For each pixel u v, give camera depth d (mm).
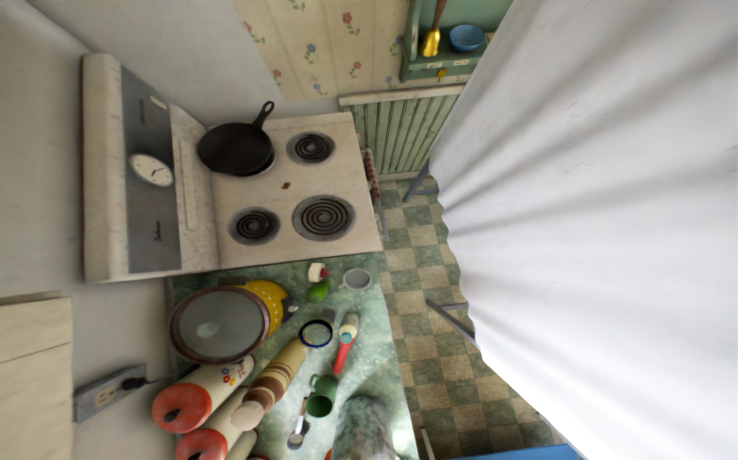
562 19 283
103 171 431
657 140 218
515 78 375
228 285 522
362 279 669
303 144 744
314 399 583
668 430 257
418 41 568
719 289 202
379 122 921
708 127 186
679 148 206
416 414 1428
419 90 751
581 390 372
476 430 1416
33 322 161
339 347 643
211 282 670
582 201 304
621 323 284
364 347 644
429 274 1573
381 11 502
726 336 202
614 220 264
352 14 501
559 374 409
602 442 346
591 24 260
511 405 1441
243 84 657
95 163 434
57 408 164
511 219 455
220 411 521
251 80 646
